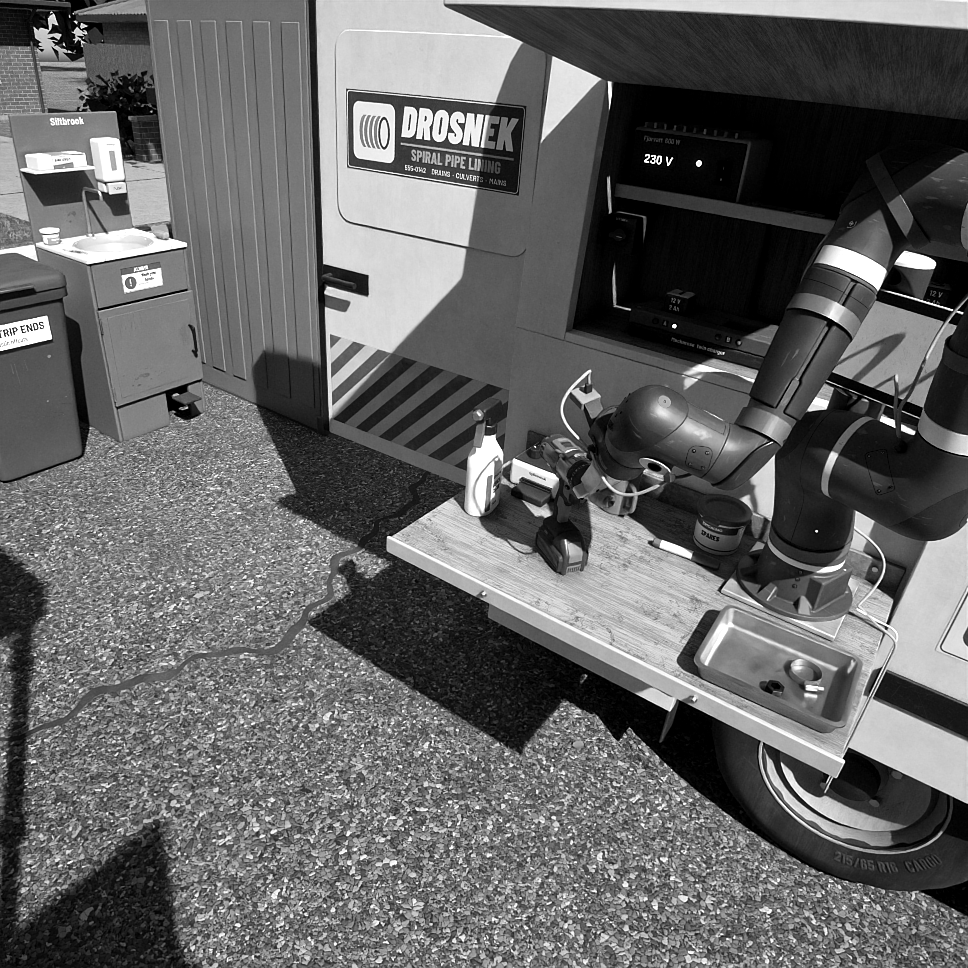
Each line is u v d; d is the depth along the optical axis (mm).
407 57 1772
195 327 3565
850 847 1699
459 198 1850
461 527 1458
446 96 1757
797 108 1486
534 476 1573
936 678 1342
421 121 1821
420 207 1927
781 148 1533
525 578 1328
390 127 1879
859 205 877
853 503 1060
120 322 3229
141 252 3204
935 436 922
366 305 2175
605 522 1510
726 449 949
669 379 1492
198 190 3523
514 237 1808
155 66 3379
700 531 1437
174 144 3499
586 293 1647
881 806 1669
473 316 1975
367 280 2129
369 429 2378
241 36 2986
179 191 3612
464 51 1685
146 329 3347
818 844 1749
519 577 1330
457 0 935
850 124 1441
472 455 1445
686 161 1490
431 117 1801
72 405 3154
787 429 941
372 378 2279
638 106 1543
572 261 1533
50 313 2907
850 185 1484
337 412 2432
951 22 655
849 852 1706
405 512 3105
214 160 3373
